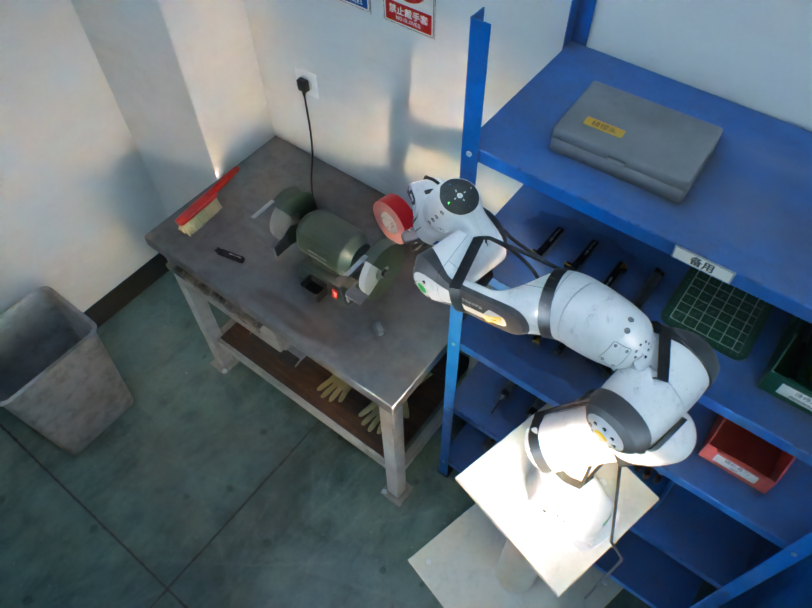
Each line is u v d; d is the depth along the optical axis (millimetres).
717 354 1266
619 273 1368
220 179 2106
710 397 1212
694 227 1036
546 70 1287
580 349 967
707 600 1753
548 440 1212
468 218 1118
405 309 1878
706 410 1545
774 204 1063
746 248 1009
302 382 2421
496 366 1629
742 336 1286
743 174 1105
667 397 920
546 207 1505
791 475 1448
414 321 1852
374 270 1730
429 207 1153
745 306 1329
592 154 1099
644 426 910
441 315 1863
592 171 1115
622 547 2112
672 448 987
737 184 1091
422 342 1810
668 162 1053
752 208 1058
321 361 1794
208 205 2083
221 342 2530
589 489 1434
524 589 2123
